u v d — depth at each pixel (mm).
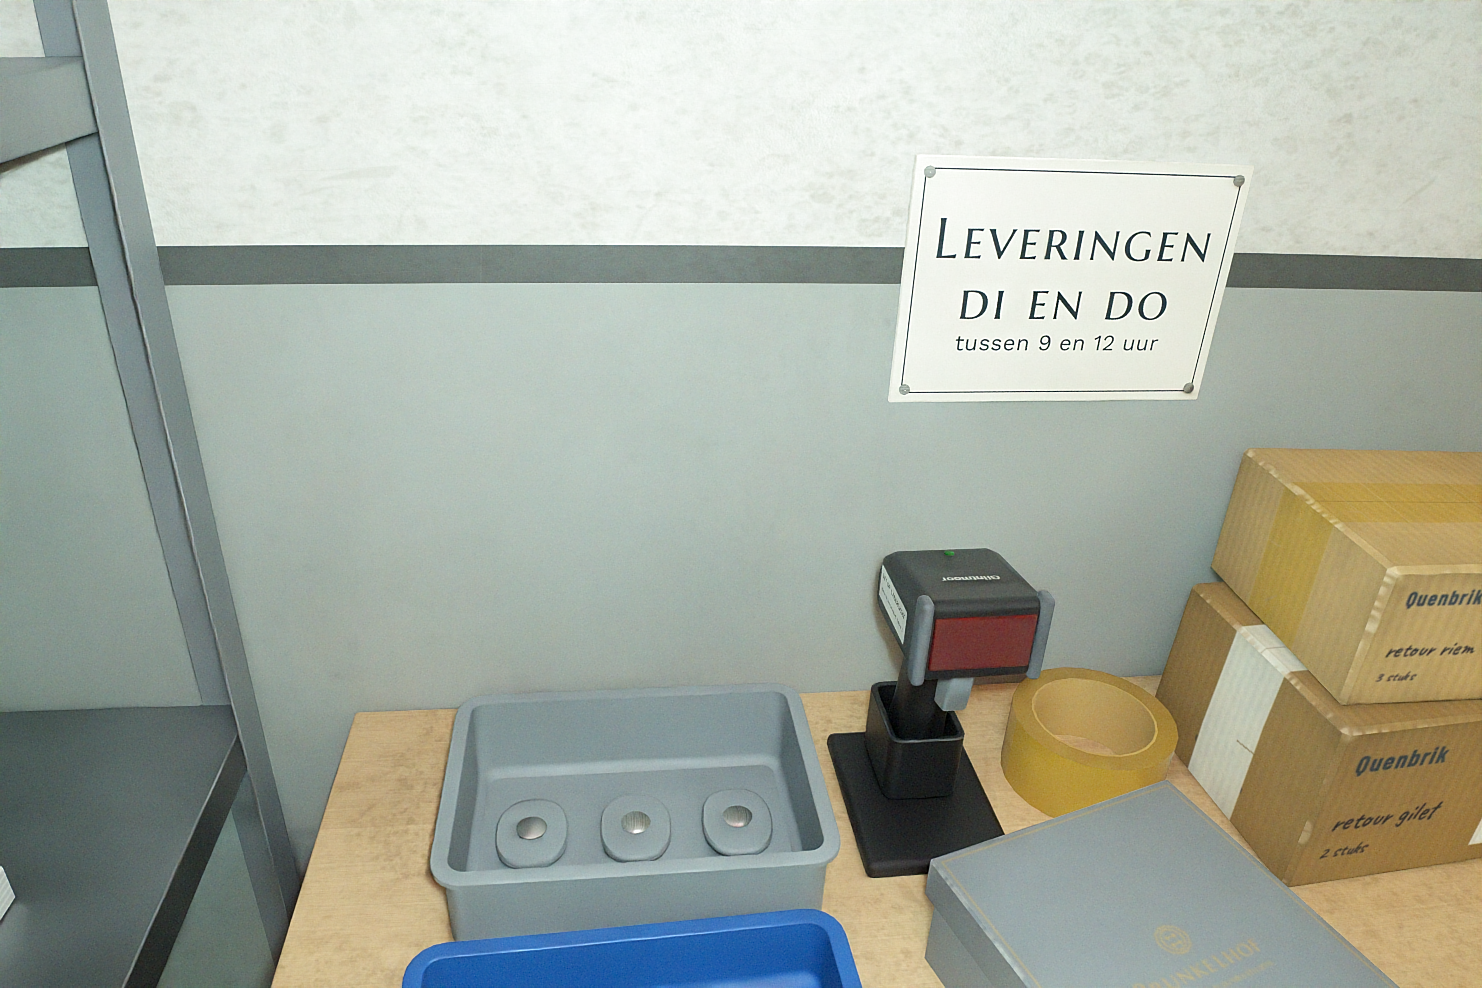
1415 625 526
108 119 483
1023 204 591
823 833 538
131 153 508
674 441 639
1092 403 661
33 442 590
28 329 560
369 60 519
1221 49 566
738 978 515
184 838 567
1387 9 565
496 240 569
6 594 633
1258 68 573
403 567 658
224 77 514
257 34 507
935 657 515
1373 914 571
